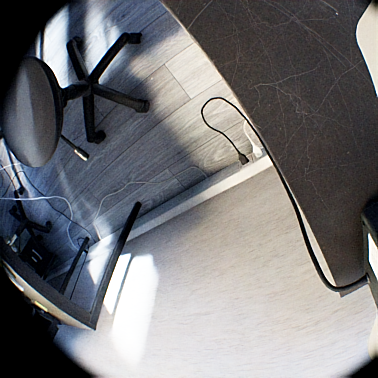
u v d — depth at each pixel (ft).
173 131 2.958
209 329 1.458
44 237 4.535
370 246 0.501
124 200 3.630
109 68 2.412
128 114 2.804
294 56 0.357
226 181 2.978
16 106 1.062
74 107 2.679
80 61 2.024
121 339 1.765
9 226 4.584
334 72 0.366
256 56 0.362
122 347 1.648
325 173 0.498
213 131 2.958
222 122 2.887
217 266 2.019
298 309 1.215
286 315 1.230
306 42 0.338
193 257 2.331
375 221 0.466
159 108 2.774
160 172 3.314
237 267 1.868
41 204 3.817
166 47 2.317
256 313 1.378
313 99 0.403
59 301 1.453
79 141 3.001
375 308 0.850
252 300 1.497
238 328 1.343
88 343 1.895
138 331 1.779
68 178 3.397
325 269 1.334
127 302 2.288
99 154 3.138
